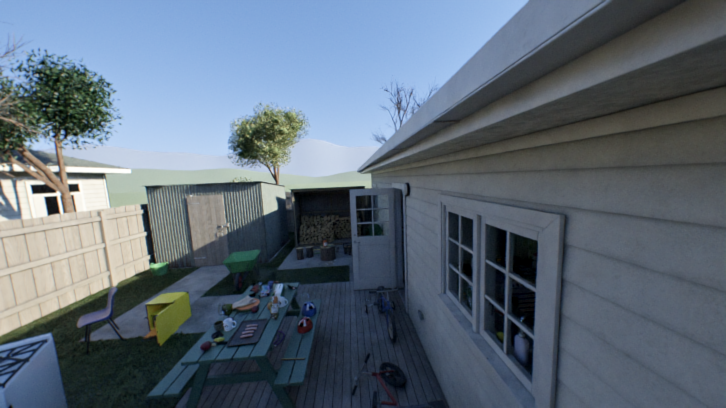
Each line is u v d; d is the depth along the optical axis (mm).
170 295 3959
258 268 5818
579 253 924
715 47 357
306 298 4568
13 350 1991
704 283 591
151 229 6657
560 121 862
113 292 3591
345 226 8640
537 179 1110
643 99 621
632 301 748
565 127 929
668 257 659
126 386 2721
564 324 1003
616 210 778
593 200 853
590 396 900
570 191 942
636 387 751
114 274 5490
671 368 663
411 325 3611
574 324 960
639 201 718
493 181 1446
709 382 594
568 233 958
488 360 1479
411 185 3320
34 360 1935
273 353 3146
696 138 596
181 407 2436
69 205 6050
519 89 607
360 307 4171
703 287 601
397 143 1608
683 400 647
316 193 8846
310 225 8548
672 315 656
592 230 865
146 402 2499
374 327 3601
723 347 566
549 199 1039
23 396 1784
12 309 3849
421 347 3141
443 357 2433
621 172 769
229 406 2430
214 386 2672
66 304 4610
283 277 5601
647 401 723
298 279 5455
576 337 950
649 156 688
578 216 920
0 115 4272
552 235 1004
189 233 6470
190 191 6362
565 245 984
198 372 2245
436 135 1183
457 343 2066
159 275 6027
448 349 2296
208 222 6444
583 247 895
